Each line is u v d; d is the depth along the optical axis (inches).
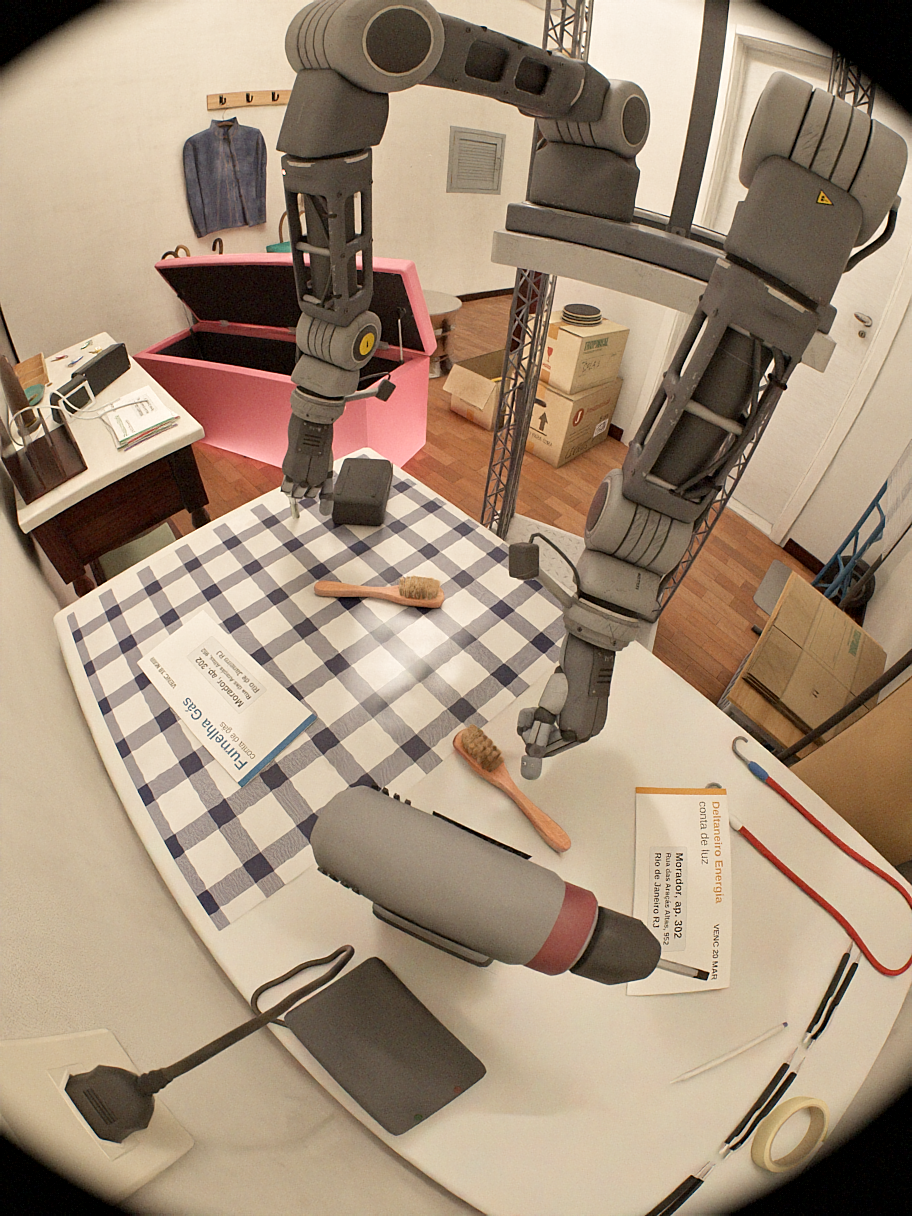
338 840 8.64
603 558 14.13
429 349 67.98
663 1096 9.58
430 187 105.93
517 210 18.27
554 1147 8.66
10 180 41.27
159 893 15.21
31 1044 3.59
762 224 6.45
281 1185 4.85
